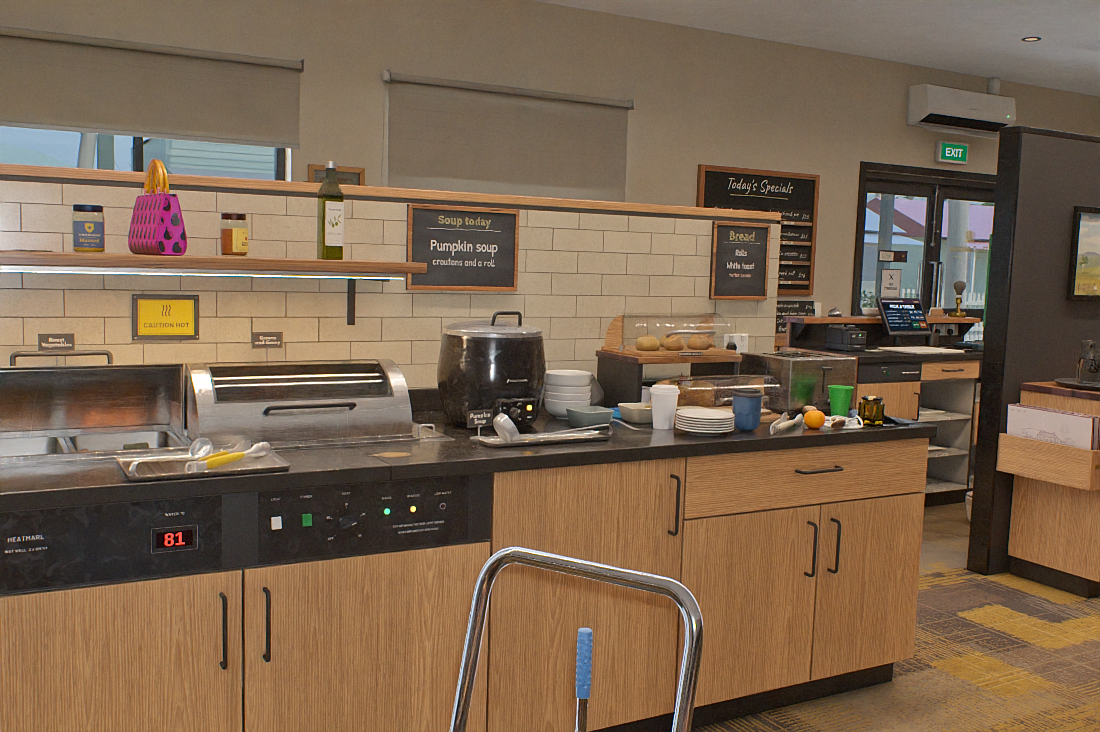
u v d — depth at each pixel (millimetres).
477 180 6491
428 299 3341
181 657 2316
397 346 3307
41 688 2181
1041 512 4739
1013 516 4868
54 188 2783
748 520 3081
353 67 6069
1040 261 4803
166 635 2295
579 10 6748
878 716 3298
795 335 6179
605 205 3632
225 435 2569
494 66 6501
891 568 3404
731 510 3045
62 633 2189
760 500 3096
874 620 3392
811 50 7725
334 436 2705
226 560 2343
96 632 2222
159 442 2806
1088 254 4956
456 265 3363
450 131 6369
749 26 7105
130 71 5461
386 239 3251
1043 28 6867
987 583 4742
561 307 3583
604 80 6895
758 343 4027
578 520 2789
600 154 6902
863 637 3375
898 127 8241
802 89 7723
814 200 7851
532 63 6626
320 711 2490
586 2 6588
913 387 5964
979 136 8418
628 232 3683
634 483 2866
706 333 3520
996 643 3979
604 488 2819
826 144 7895
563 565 1359
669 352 3481
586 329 3642
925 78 8327
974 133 8463
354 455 2594
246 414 2601
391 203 3246
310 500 2423
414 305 3320
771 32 7267
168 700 2312
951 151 8489
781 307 7707
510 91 6499
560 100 6718
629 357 3457
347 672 2513
